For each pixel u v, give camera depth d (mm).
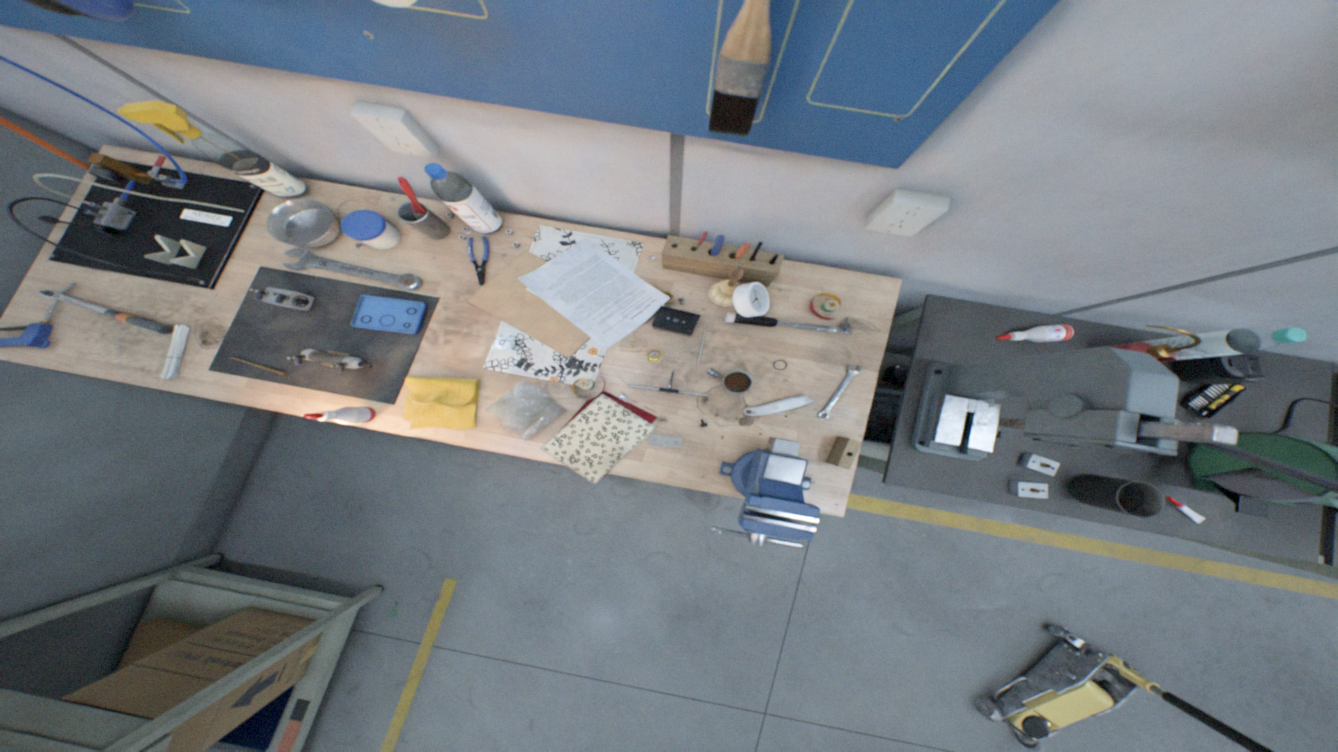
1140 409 471
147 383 796
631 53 394
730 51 342
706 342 806
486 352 804
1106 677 1360
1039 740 1354
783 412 771
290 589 1380
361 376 794
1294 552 761
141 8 451
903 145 449
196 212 841
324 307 816
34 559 1067
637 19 357
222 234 833
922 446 775
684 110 456
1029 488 761
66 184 927
